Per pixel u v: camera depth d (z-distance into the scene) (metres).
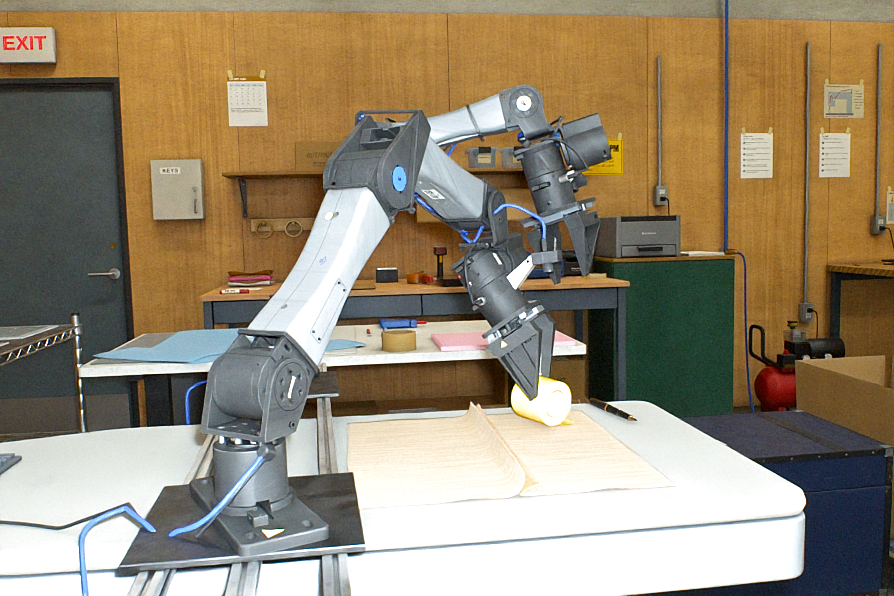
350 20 4.379
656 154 4.690
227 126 4.343
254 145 4.372
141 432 1.075
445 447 0.961
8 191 4.246
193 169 4.263
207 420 0.681
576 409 1.152
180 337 2.444
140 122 4.278
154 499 0.802
